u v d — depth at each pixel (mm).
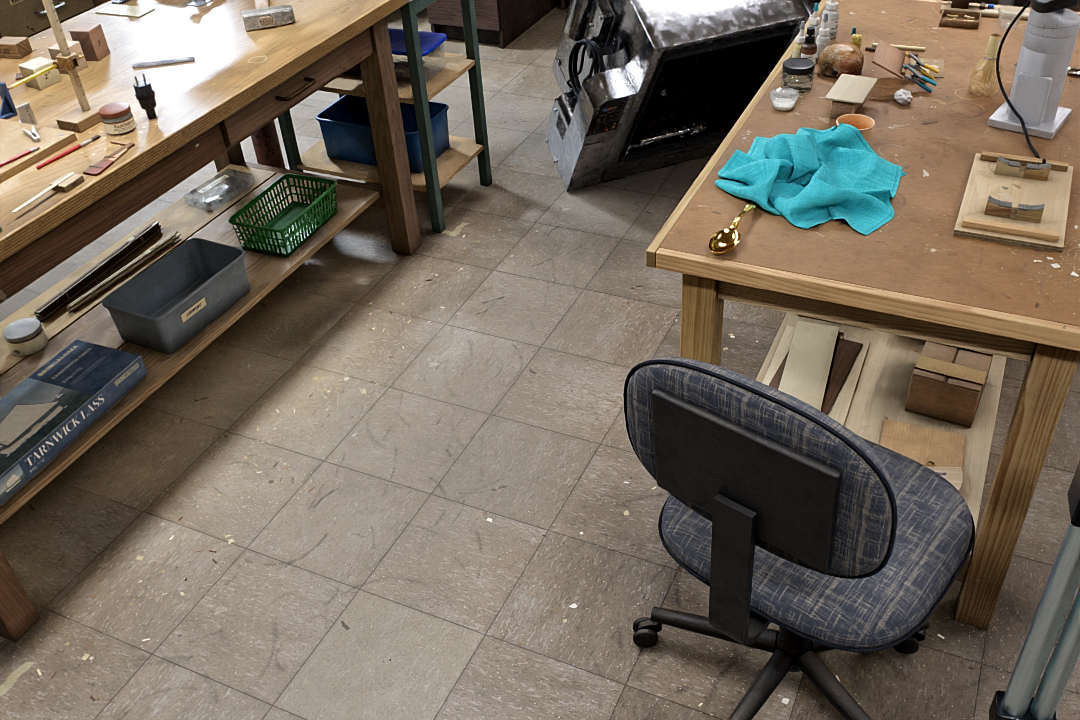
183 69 2426
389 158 3020
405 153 3057
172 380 2778
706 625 1910
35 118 2244
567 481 2382
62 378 2332
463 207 3448
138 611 2149
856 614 1473
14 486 2119
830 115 2100
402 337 2874
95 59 2499
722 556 1413
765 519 1325
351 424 2589
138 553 2280
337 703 1944
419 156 3282
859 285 1622
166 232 2983
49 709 1970
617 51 3092
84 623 2132
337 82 3189
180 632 2099
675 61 3644
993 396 2253
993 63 2107
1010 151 1947
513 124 3946
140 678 2015
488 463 2446
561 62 3546
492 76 4336
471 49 3256
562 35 3467
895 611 1475
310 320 2967
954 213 1779
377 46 2804
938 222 1758
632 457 2433
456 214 3413
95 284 2777
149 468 2501
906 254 1685
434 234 3317
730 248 1719
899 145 1993
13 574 2057
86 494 2441
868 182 1863
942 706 1865
